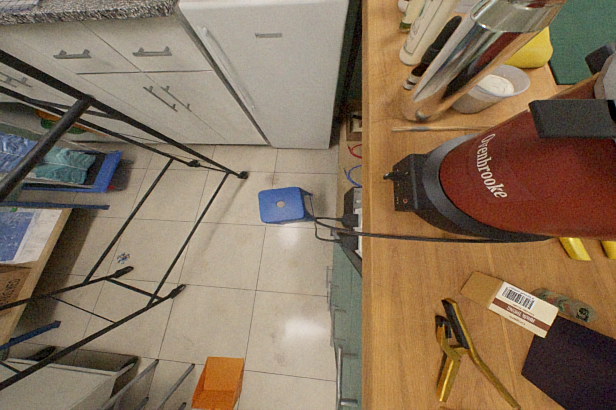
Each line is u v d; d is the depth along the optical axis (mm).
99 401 711
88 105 366
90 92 675
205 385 838
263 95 638
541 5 97
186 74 562
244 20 392
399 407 143
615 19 239
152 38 448
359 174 890
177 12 400
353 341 319
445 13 179
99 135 1199
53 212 942
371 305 167
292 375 829
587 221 74
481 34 115
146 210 1128
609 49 83
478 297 146
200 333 906
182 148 611
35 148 327
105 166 1074
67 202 1186
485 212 114
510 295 137
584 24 241
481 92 179
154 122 887
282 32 414
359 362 271
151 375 868
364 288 193
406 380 148
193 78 578
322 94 618
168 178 1185
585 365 121
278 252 996
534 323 131
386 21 275
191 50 477
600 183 62
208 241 1042
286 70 522
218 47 459
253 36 426
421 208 141
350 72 798
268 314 910
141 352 900
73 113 351
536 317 132
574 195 70
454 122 215
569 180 69
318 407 789
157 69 547
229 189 1130
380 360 153
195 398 781
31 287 867
